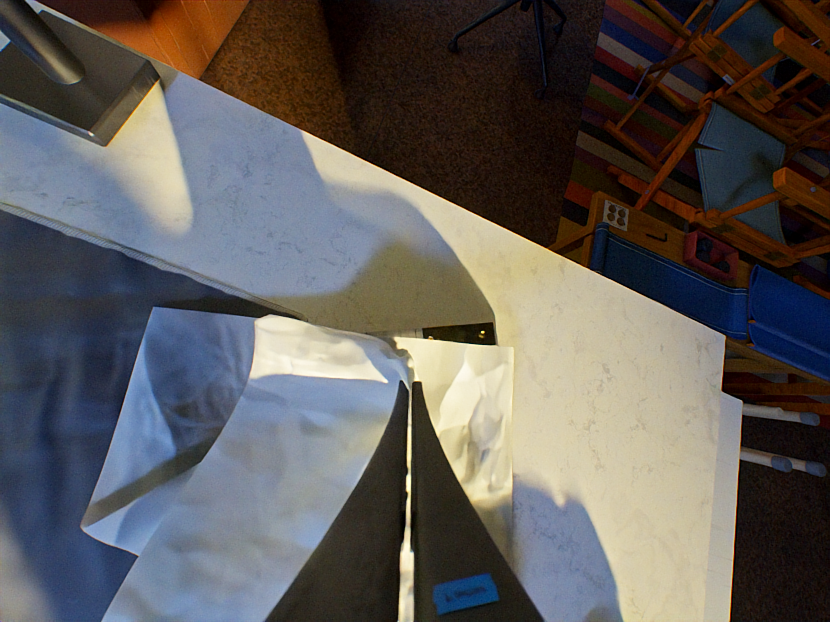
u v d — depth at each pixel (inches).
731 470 9.57
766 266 65.57
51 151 6.52
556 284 9.08
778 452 56.76
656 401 9.20
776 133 43.71
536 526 7.61
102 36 7.20
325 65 48.21
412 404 4.91
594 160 58.79
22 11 5.29
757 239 37.62
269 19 47.28
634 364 9.25
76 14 35.12
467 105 53.69
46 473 5.55
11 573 5.21
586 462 8.27
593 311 9.23
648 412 9.06
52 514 5.47
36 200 6.29
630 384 9.08
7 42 6.69
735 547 50.63
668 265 34.22
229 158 7.41
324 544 2.72
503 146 53.99
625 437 8.71
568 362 8.70
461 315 8.15
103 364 6.05
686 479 8.96
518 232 51.44
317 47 48.45
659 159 61.16
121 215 6.62
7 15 5.19
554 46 61.86
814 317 38.48
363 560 2.61
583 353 8.87
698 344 10.03
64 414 5.76
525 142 55.40
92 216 6.49
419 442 4.04
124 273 6.41
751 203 33.47
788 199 31.21
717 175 40.72
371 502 3.14
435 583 2.48
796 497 55.84
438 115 51.78
